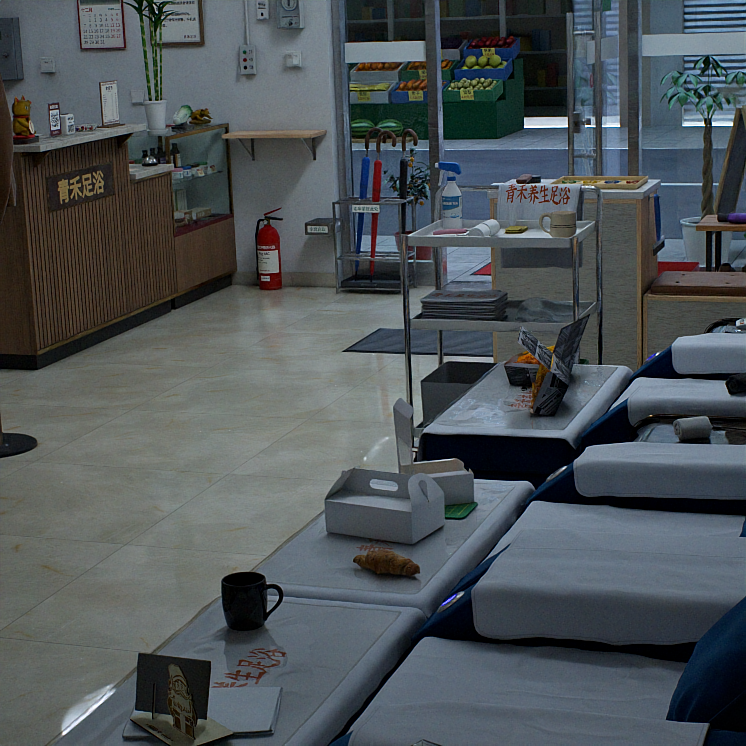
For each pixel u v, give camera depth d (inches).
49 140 311.31
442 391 234.55
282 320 351.44
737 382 184.19
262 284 386.66
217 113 387.71
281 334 337.50
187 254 369.50
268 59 380.71
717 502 160.41
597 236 236.49
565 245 223.00
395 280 383.44
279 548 209.94
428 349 317.48
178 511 226.35
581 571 132.23
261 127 384.94
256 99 383.81
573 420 196.16
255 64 381.04
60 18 395.33
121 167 339.46
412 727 107.18
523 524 158.47
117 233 338.94
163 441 261.52
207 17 383.25
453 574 148.63
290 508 225.72
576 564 134.01
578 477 164.08
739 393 186.00
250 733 117.26
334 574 148.75
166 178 358.51
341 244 388.26
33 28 398.20
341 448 253.65
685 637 125.35
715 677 107.44
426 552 153.28
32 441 261.52
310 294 379.36
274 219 383.97
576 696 120.78
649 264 275.47
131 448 258.26
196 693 118.23
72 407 285.13
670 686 121.41
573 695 120.95
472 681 123.71
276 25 378.28
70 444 261.92
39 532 219.87
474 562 154.30
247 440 260.17
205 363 314.32
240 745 115.91
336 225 379.28
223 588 135.79
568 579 130.41
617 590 127.57
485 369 245.86
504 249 244.08
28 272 308.74
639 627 126.48
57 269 317.38
